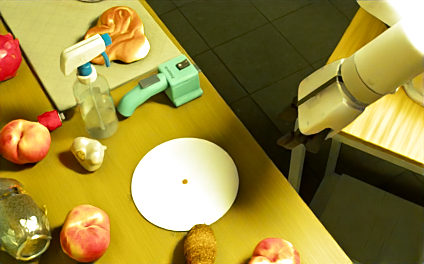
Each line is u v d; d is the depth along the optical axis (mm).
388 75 798
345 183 1835
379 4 795
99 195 1106
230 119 1200
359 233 1736
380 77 805
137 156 1154
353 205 1790
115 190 1111
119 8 1317
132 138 1180
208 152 1144
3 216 992
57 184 1123
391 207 1782
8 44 1227
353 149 2211
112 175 1131
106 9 1382
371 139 1160
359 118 1191
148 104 1229
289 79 2418
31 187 1121
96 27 1280
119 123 1202
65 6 1392
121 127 1196
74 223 989
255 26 2601
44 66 1283
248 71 2450
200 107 1220
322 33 2564
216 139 1172
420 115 1190
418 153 1138
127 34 1266
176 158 1140
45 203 1100
